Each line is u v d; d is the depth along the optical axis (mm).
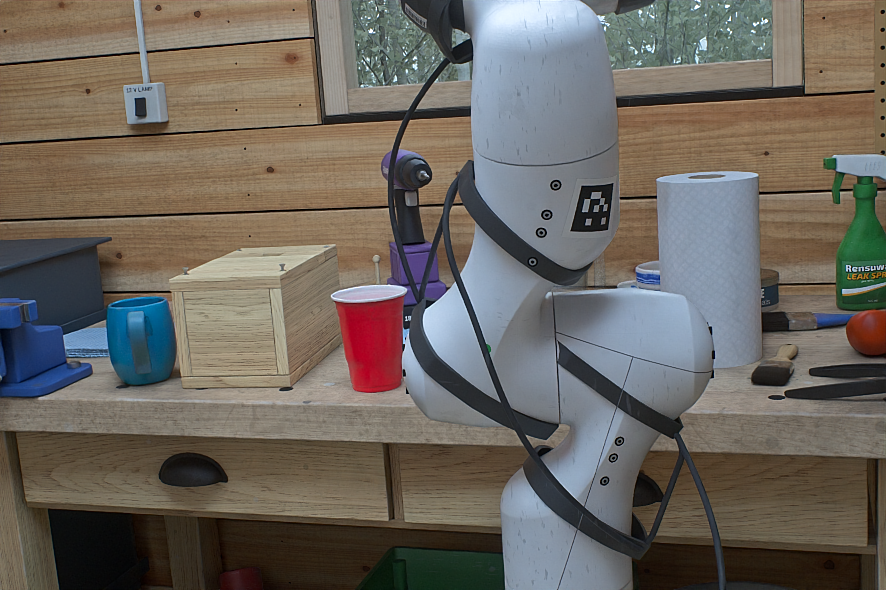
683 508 1337
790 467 1290
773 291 1699
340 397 1407
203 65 2032
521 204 840
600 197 846
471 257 909
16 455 1625
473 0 839
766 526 1312
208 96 2042
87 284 2064
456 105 1938
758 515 1312
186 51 2037
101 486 1582
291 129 2006
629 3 868
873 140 1725
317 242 2036
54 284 1974
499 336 890
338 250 2026
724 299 1396
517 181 832
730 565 1926
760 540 1317
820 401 1252
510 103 809
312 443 1469
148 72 2062
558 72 796
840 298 1667
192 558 2119
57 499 1610
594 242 859
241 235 2078
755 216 1402
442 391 922
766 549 1907
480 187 866
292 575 2191
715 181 1372
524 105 805
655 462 1336
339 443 1457
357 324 1394
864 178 1635
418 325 938
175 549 2126
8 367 1536
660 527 1350
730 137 1787
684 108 1799
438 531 2082
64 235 2192
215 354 1482
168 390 1500
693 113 1796
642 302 921
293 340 1486
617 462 921
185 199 2097
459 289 873
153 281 2153
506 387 911
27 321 1510
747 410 1240
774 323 1570
